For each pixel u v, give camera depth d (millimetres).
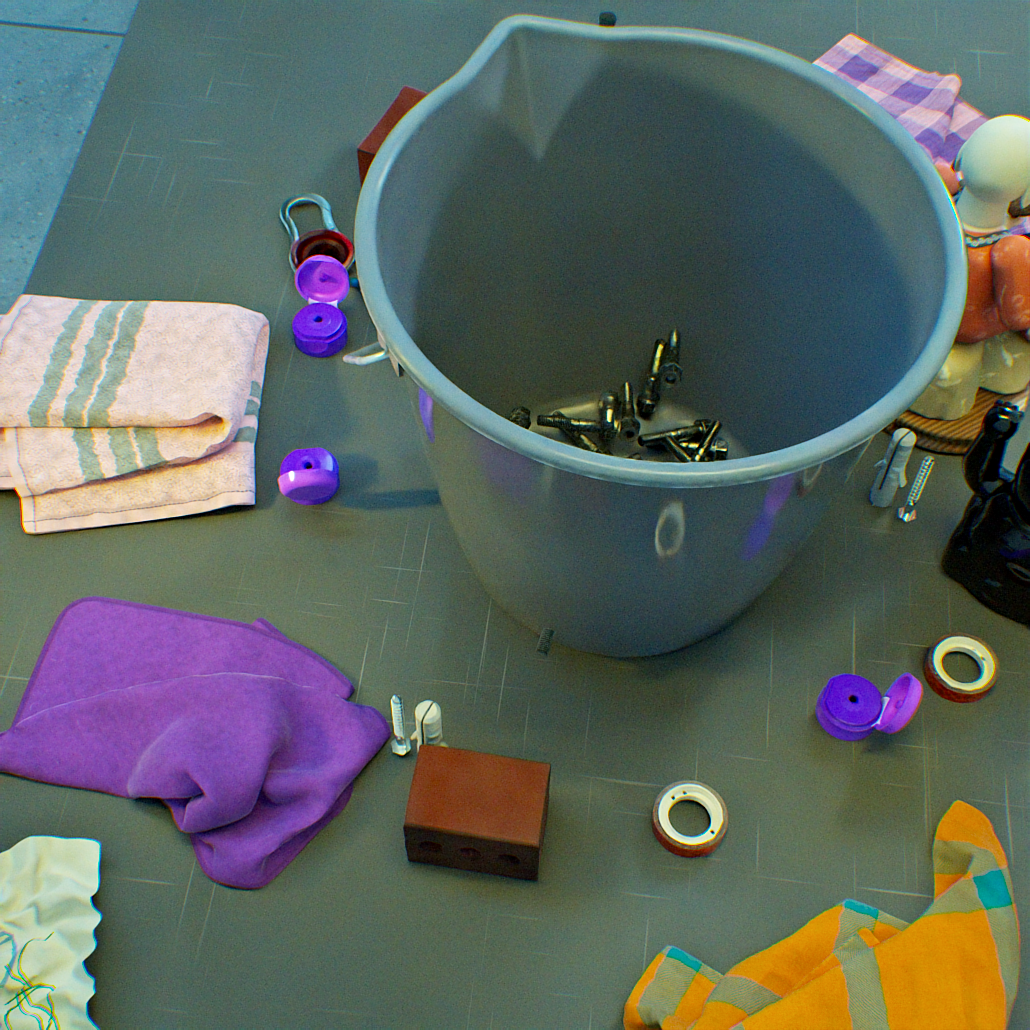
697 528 750
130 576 968
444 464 808
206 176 1166
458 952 839
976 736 917
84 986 814
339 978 830
